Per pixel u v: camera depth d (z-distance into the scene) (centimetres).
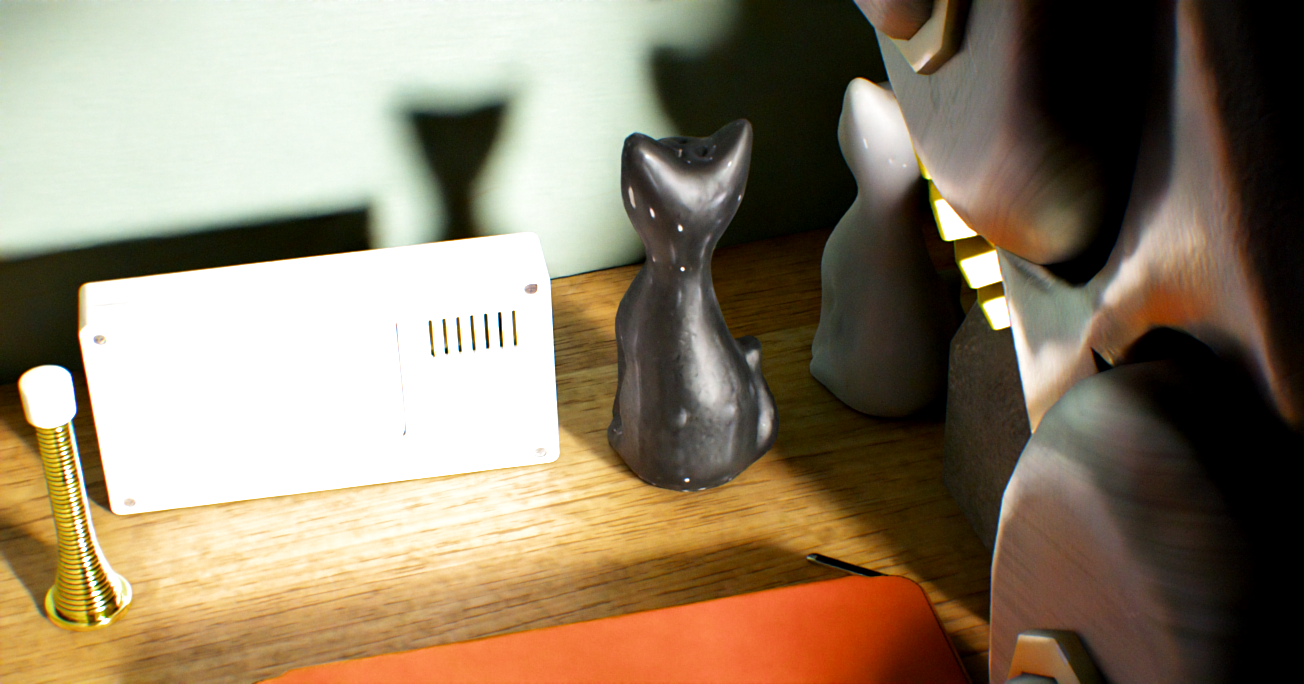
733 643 67.2
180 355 72.6
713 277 85.2
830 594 68.7
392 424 75.4
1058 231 9.2
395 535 74.6
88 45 75.8
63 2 74.7
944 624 70.9
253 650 70.6
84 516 70.2
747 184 85.9
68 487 69.3
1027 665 8.8
